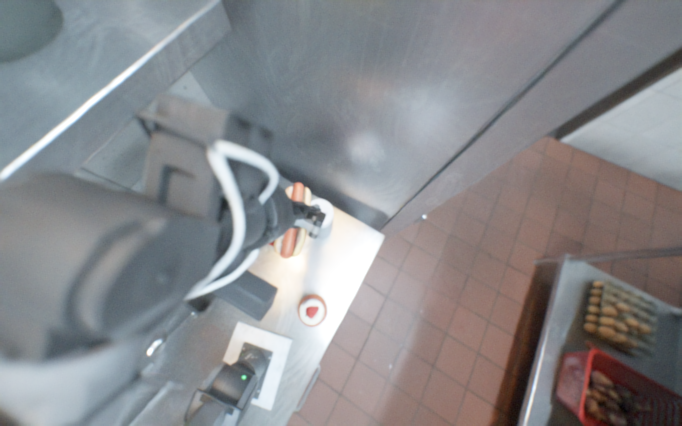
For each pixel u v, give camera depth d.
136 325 0.091
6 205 0.079
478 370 1.240
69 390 0.086
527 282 1.393
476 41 0.179
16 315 0.078
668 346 1.084
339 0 0.208
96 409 0.097
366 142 0.368
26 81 0.180
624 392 0.978
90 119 0.177
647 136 1.439
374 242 0.634
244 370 0.434
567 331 1.108
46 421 0.085
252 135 0.147
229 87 0.461
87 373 0.088
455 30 0.180
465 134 0.255
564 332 1.107
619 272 1.409
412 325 1.317
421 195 0.417
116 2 0.213
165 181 0.136
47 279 0.070
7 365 0.076
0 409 0.088
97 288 0.072
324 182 0.628
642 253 0.932
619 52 0.145
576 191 1.599
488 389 1.211
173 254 0.098
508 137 0.233
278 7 0.247
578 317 1.129
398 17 0.194
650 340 1.025
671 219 1.523
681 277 1.399
